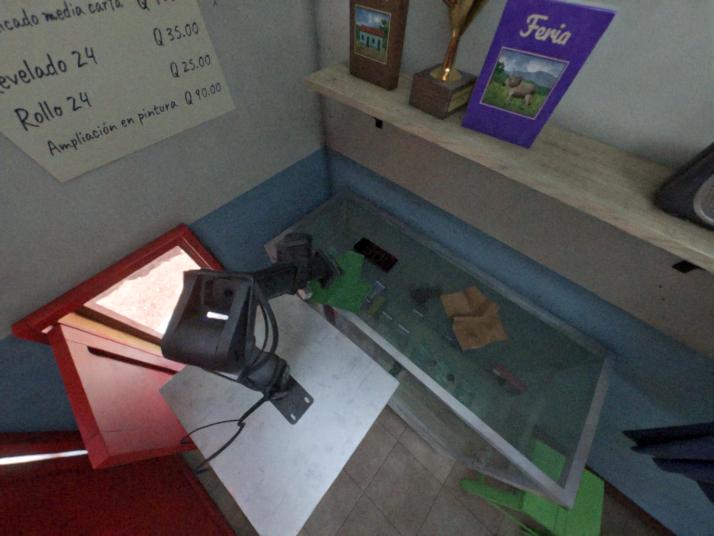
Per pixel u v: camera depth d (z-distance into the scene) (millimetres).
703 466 407
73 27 386
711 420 628
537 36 325
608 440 967
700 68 327
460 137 441
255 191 853
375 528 1162
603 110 417
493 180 624
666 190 331
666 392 667
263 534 477
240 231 908
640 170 397
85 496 771
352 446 557
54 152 449
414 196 839
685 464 431
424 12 497
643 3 325
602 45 373
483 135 446
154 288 1849
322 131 925
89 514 739
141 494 936
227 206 804
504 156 411
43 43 374
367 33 493
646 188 373
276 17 596
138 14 430
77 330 619
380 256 845
